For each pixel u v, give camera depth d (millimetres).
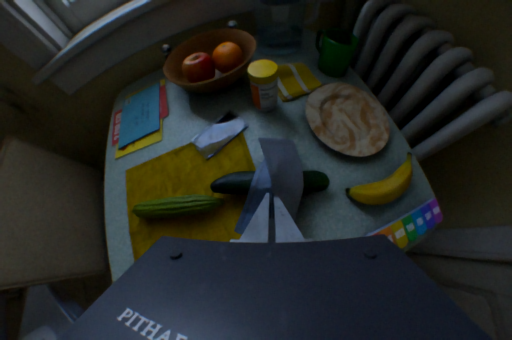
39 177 301
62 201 357
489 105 151
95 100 460
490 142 231
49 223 297
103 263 423
